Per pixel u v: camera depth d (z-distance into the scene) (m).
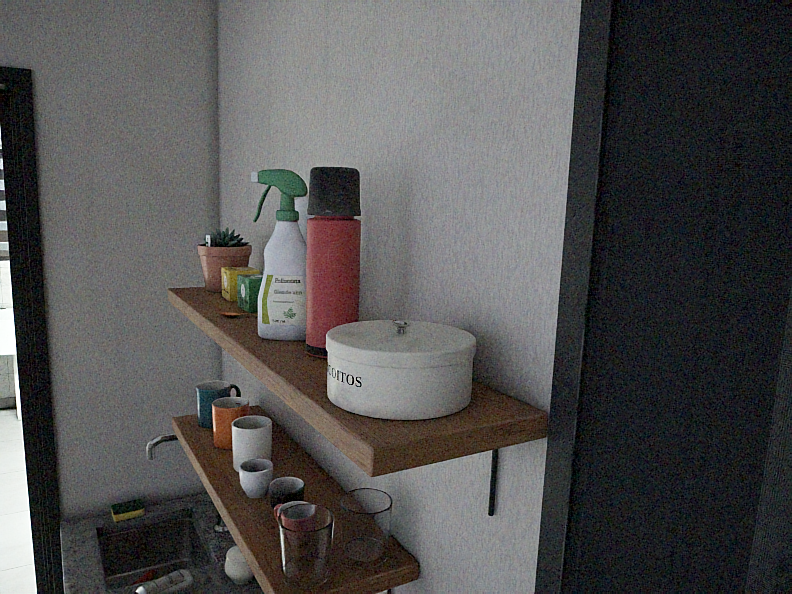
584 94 0.533
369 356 0.612
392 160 0.922
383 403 0.618
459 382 0.642
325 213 0.814
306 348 0.868
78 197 1.632
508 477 0.728
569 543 0.588
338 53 1.063
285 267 0.929
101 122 1.631
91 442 1.751
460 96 0.767
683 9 0.453
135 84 1.657
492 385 0.745
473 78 0.742
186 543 1.835
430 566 0.894
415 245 0.880
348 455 0.593
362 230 1.022
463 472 0.808
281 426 1.443
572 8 0.600
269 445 1.202
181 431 1.391
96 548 1.599
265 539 0.965
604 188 0.534
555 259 0.641
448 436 0.593
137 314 1.759
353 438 0.581
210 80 1.754
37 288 1.608
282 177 0.913
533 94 0.654
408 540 0.947
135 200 1.706
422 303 0.872
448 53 0.783
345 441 0.597
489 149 0.724
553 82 0.628
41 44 1.532
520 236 0.686
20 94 1.517
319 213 0.817
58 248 1.628
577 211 0.548
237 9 1.563
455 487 0.826
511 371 0.712
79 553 1.573
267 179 0.916
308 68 1.182
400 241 0.916
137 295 1.750
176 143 1.736
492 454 0.738
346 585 0.857
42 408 1.661
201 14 1.712
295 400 0.713
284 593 0.834
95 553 1.576
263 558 0.914
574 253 0.554
